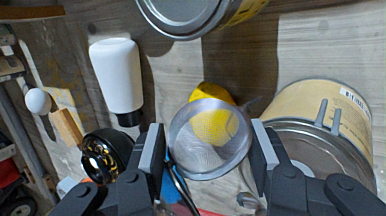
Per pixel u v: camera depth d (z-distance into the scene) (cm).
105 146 49.2
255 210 33.7
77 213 8.6
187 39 21.9
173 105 43.8
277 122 20.3
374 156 28.7
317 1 25.6
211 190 47.6
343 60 26.4
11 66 67.7
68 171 87.8
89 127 65.2
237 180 42.5
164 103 45.0
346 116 21.2
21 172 125.9
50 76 65.7
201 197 50.3
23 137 93.9
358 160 17.9
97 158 49.7
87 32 49.1
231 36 32.3
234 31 31.8
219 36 33.3
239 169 24.8
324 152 19.4
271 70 31.2
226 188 44.9
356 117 22.1
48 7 47.6
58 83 64.7
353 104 23.8
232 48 32.9
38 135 89.9
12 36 66.2
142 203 8.7
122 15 41.8
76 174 84.6
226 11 19.6
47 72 65.7
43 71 66.7
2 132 113.9
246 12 24.2
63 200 9.1
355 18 24.5
